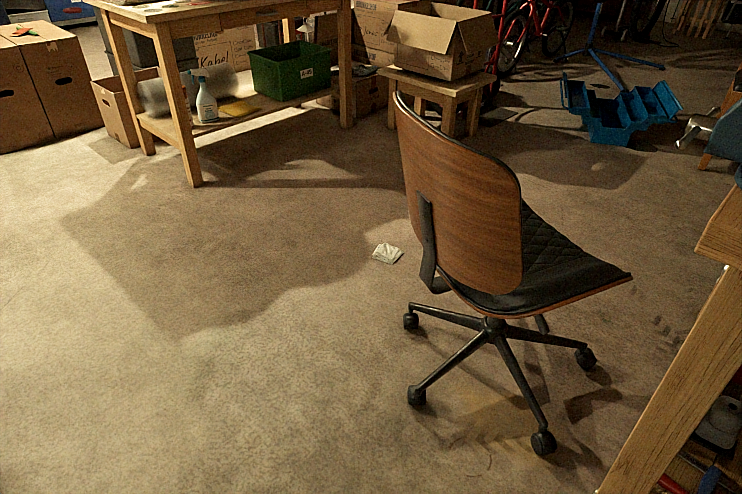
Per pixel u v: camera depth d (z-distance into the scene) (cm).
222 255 193.7
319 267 188.1
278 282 180.7
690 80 384.0
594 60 427.9
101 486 118.3
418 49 259.2
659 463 82.9
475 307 111.2
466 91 255.6
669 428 78.5
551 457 125.5
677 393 74.7
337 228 210.1
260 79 273.1
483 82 264.2
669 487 97.4
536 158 267.7
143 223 211.8
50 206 222.4
